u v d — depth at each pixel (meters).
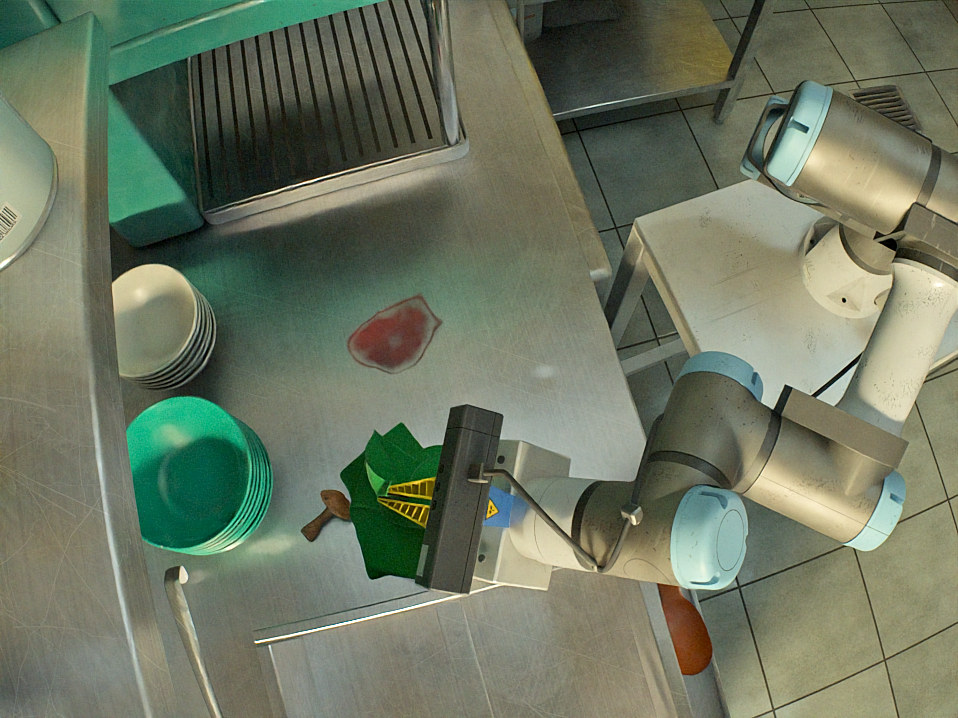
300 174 0.800
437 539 0.459
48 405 0.273
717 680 0.640
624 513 0.427
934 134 1.864
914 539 1.515
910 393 0.437
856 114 0.424
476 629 0.667
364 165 0.801
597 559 0.448
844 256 0.729
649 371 1.661
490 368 0.754
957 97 1.911
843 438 0.442
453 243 0.799
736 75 1.660
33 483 0.262
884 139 0.418
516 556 0.505
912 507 1.539
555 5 1.719
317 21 0.873
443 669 0.656
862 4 2.027
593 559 0.444
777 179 0.485
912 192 0.417
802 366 0.771
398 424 0.736
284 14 0.549
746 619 1.480
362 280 0.788
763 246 0.817
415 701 0.646
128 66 0.541
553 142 0.900
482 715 0.546
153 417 0.633
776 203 0.834
